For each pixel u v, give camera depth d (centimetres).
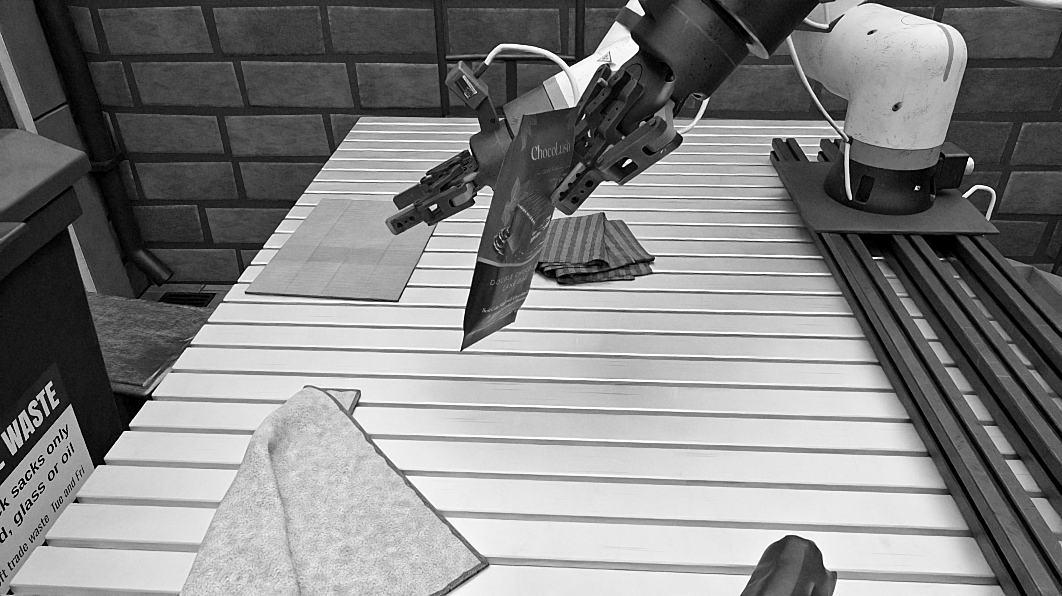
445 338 92.5
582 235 110.8
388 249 111.1
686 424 78.9
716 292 101.4
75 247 229.2
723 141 147.7
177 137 241.7
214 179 248.8
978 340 84.0
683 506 69.5
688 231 115.7
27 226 94.5
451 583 62.3
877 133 105.5
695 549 65.4
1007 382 77.8
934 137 104.6
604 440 77.2
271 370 87.6
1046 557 59.8
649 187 129.7
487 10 215.5
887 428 78.1
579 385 84.6
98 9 221.8
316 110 234.3
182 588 60.9
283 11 218.9
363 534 66.7
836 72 110.4
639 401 82.1
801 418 80.4
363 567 63.8
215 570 61.7
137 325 154.0
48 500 105.0
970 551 64.9
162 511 69.7
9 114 203.9
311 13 218.7
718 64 52.4
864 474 72.7
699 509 69.2
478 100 80.3
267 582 60.4
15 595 62.3
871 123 105.6
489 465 74.2
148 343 148.6
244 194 251.2
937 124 103.6
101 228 240.2
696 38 51.2
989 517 63.7
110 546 67.4
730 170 135.6
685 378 85.4
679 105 53.0
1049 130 224.1
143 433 78.7
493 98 228.7
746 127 154.7
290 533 66.4
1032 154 228.2
